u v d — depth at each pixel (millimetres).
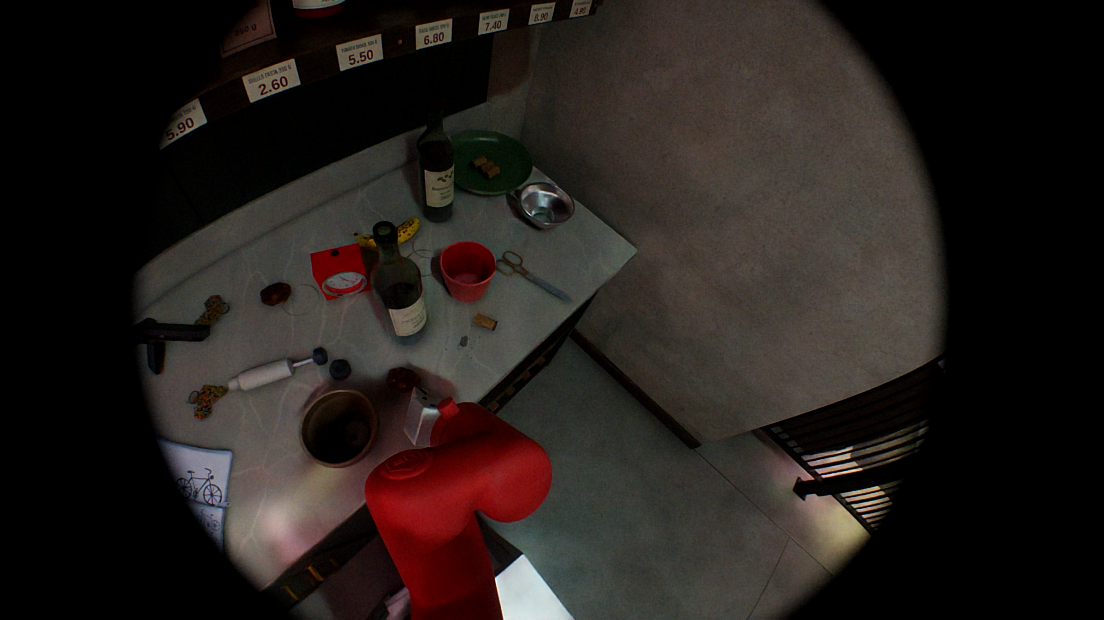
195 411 522
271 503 493
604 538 1361
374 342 663
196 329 552
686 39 726
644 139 944
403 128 833
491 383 671
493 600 256
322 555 614
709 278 1056
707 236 982
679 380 1425
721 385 1274
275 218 722
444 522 249
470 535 269
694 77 765
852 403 1394
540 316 767
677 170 931
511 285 792
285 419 561
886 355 788
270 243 719
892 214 632
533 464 295
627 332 1480
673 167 934
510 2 483
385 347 663
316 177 735
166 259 570
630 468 1528
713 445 1658
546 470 304
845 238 730
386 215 820
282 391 582
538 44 980
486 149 987
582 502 1418
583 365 1736
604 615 1212
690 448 1623
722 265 1000
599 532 1370
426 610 249
